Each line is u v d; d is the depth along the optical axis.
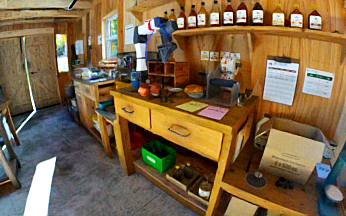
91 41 2.763
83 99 1.943
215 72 0.862
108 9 2.213
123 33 2.052
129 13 1.858
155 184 1.251
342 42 0.478
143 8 1.407
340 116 0.602
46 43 2.990
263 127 0.683
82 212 0.933
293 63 0.753
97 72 2.092
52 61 3.263
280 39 0.780
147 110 0.865
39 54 2.934
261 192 0.519
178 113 0.691
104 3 2.195
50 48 3.126
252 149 0.833
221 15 1.003
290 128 0.655
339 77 0.570
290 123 0.651
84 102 1.944
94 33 2.761
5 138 1.070
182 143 0.738
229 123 0.555
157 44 1.520
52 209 0.879
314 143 0.448
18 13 1.766
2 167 0.885
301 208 0.392
